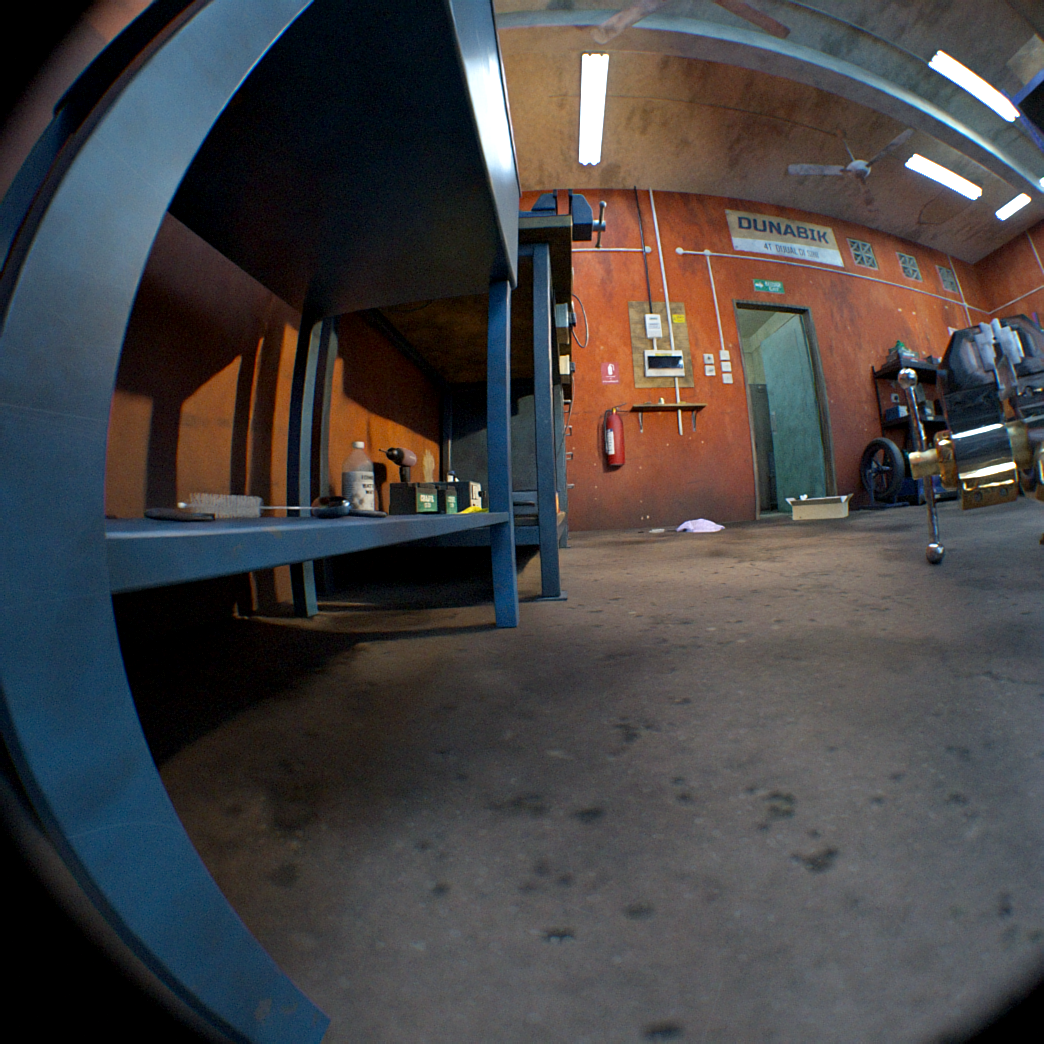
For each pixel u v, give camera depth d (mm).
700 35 1522
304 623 600
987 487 601
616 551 1735
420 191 434
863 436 3443
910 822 126
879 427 3458
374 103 272
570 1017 58
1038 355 491
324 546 149
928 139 2039
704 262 3521
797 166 2478
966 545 863
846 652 402
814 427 3603
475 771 249
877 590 638
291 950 60
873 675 327
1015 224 2562
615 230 3520
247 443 658
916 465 776
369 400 1251
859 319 3545
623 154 3061
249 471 664
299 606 642
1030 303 2877
